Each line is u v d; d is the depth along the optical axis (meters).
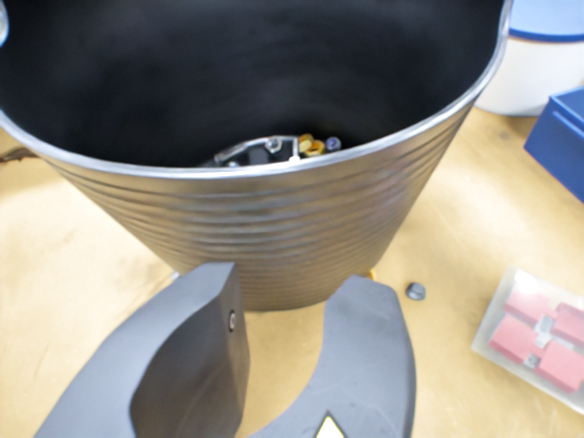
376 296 0.124
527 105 0.500
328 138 0.492
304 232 0.218
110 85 0.354
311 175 0.167
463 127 0.511
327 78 0.440
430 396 0.313
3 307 0.386
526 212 0.420
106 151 0.341
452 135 0.225
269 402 0.317
